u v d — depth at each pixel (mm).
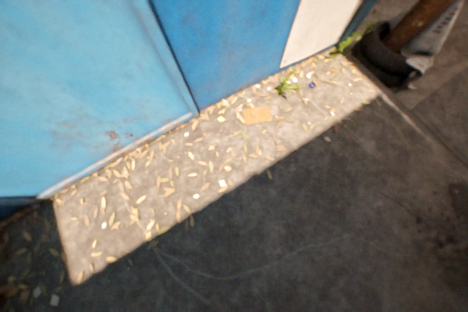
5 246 499
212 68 510
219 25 393
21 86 264
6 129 304
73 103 345
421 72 761
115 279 481
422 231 541
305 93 729
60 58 265
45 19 217
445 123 695
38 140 365
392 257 513
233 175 600
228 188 584
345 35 753
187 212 554
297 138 653
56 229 523
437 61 922
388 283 488
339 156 631
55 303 451
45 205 551
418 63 714
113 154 574
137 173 595
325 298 475
